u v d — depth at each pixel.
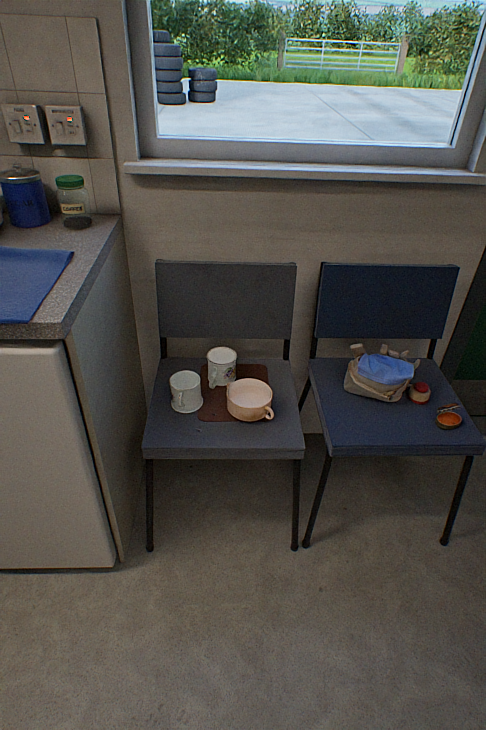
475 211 1.331
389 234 1.365
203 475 1.685
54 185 1.237
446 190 1.291
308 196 1.288
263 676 1.170
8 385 0.905
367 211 1.320
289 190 1.276
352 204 1.306
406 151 1.270
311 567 1.412
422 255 1.411
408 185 1.279
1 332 0.828
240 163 1.240
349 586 1.368
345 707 1.123
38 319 0.825
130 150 1.198
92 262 1.028
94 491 1.131
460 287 1.485
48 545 1.258
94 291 1.031
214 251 1.379
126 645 1.216
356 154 1.270
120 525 1.319
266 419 1.263
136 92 1.161
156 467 1.707
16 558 1.293
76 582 1.347
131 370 1.458
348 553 1.455
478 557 1.461
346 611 1.309
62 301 0.881
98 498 1.164
